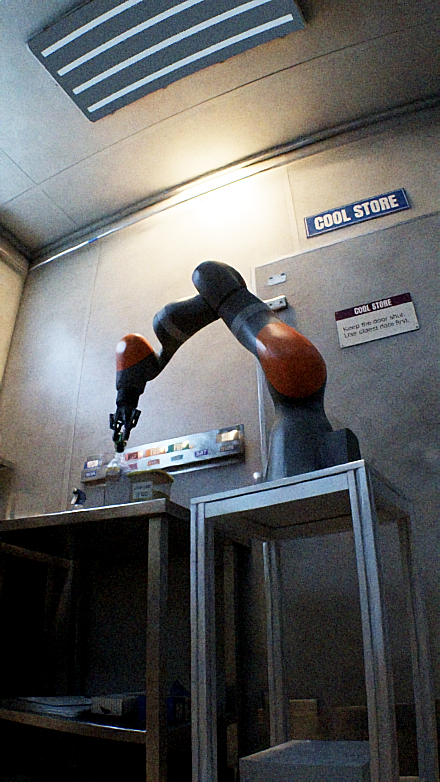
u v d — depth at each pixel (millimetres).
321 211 2339
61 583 2106
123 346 1710
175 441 2147
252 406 2054
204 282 1505
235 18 1913
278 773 878
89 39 1973
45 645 1892
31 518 1549
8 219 3064
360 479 983
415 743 1205
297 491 1056
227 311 1489
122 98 2275
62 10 1894
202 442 2084
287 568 1616
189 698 1350
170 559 1925
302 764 861
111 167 2760
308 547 1615
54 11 1894
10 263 3176
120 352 1710
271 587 1370
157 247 2770
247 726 1519
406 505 1214
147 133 2560
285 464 1199
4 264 3121
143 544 1729
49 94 2297
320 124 2517
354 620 1448
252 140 2621
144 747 1626
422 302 1795
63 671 1912
